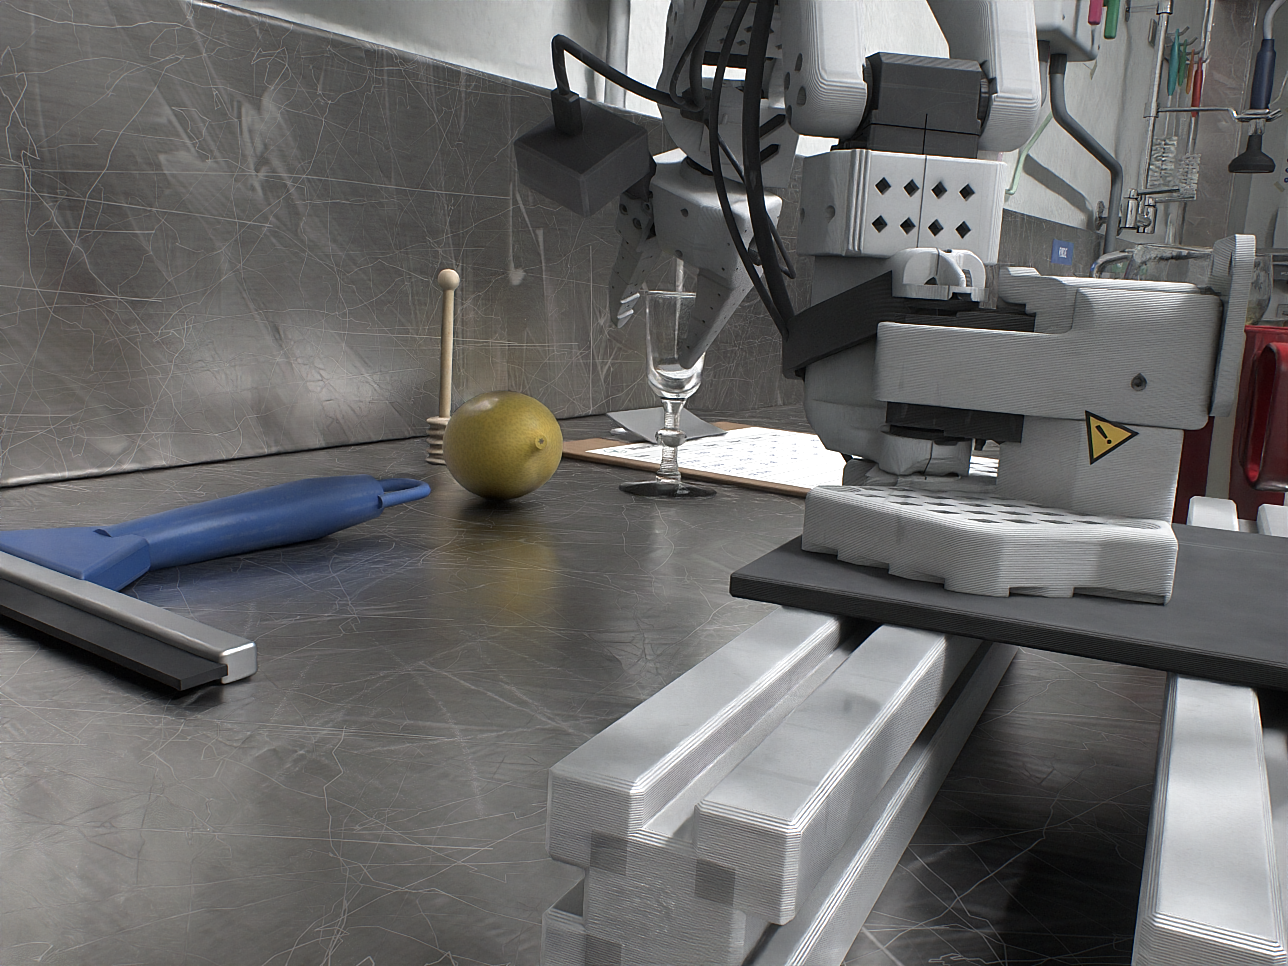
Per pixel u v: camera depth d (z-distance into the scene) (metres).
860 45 0.324
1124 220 2.423
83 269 0.573
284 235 0.671
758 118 0.346
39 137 0.546
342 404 0.727
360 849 0.238
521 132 0.831
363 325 0.732
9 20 0.527
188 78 0.606
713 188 0.547
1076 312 0.290
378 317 0.741
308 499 0.478
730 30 0.336
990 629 0.256
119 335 0.594
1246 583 0.298
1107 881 0.242
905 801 0.237
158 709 0.304
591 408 0.952
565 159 0.501
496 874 0.231
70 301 0.570
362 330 0.732
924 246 0.330
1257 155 2.366
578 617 0.404
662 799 0.183
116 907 0.212
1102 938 0.220
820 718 0.206
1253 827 0.173
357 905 0.217
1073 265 2.211
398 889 0.224
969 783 0.286
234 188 0.639
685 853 0.173
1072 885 0.239
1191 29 3.125
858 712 0.210
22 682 0.317
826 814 0.179
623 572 0.468
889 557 0.287
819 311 0.349
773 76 0.522
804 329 0.355
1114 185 2.348
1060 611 0.262
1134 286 0.287
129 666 0.324
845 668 0.234
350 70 0.694
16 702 0.303
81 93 0.560
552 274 0.884
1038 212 2.152
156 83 0.591
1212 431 0.546
